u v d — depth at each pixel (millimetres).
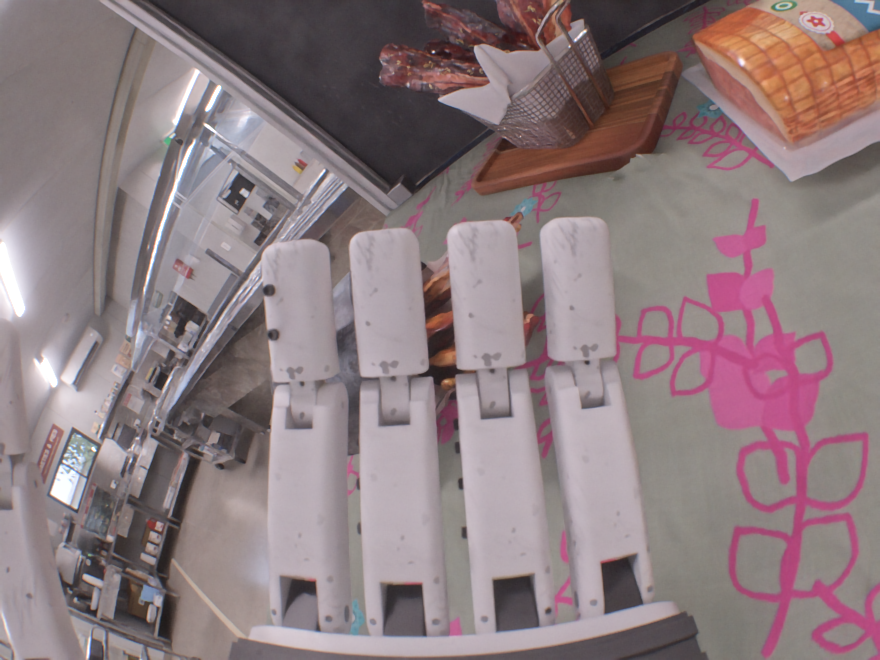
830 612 57
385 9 369
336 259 1281
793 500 88
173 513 4605
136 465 3994
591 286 77
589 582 60
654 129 223
